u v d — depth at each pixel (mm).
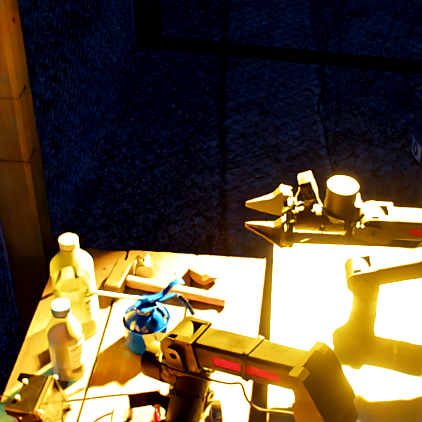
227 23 4619
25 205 2595
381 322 2013
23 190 2563
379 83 4140
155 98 4049
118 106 3998
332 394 1367
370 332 1990
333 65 4273
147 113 3951
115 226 3341
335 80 4163
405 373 1896
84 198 3475
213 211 3407
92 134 3716
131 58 4337
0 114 2416
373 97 4044
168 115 3937
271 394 1854
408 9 4733
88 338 2029
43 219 2683
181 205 3437
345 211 1844
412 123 3860
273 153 3704
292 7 4757
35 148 2563
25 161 2506
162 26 4598
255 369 1393
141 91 4097
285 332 1991
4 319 2774
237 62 4301
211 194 3490
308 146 3743
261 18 4661
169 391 1906
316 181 3552
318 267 2158
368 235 1870
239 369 1415
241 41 4466
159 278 2183
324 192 3495
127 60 4323
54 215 3394
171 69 4253
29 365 1967
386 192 3493
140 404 1556
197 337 1455
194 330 1482
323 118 3910
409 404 1831
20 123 2435
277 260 2179
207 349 1435
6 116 2418
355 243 3257
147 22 4343
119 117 3927
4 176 2540
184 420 1513
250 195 3483
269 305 3010
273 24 4607
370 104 3998
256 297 2129
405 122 3882
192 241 3267
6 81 2353
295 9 4740
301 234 3298
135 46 4431
